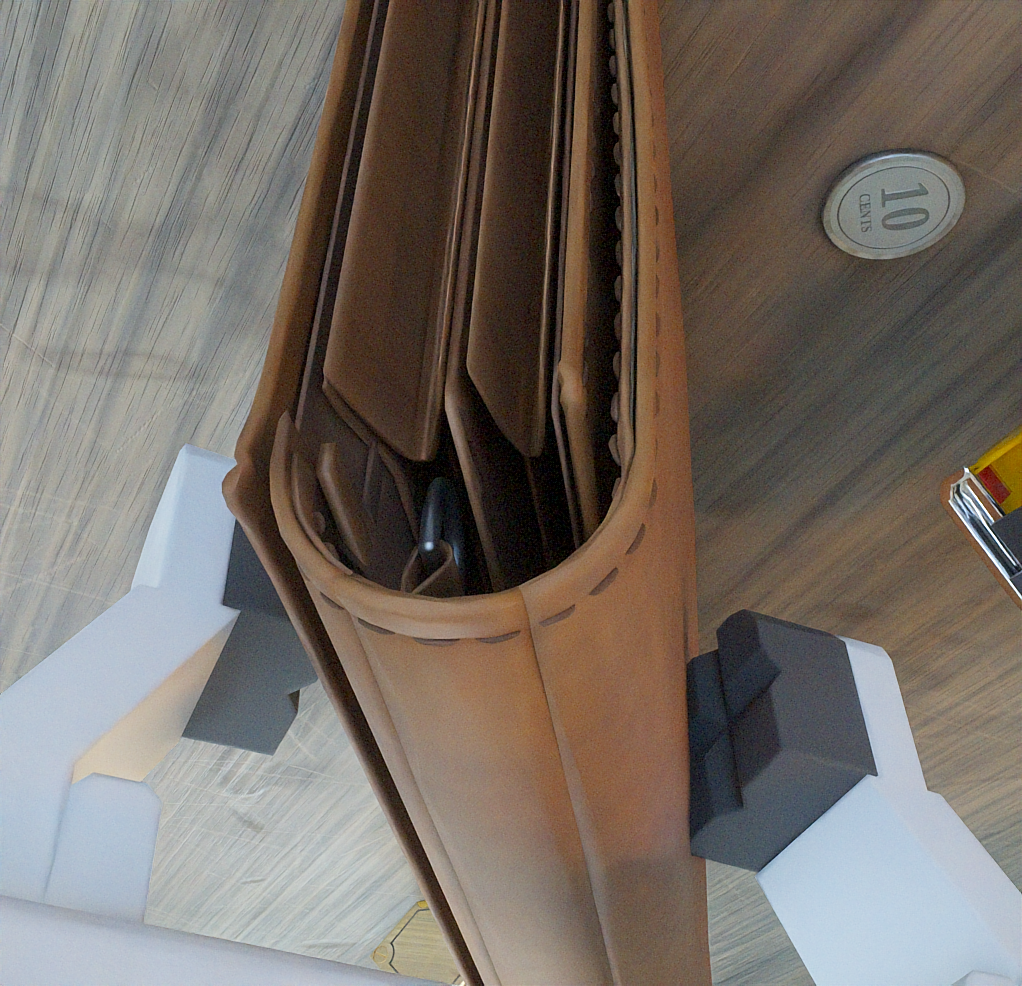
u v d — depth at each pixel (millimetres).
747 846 128
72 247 198
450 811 98
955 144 176
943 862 115
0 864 83
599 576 79
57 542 257
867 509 237
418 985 82
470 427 94
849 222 186
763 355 208
